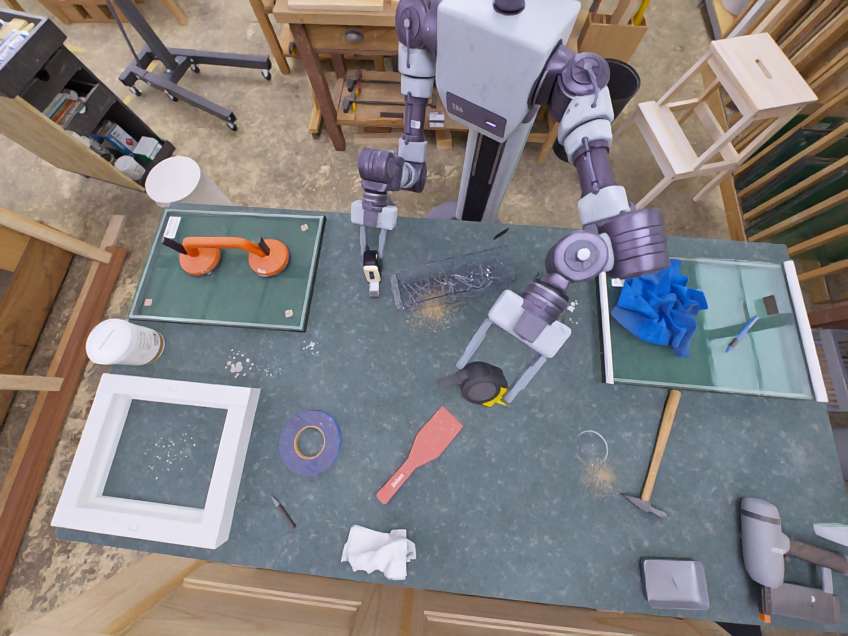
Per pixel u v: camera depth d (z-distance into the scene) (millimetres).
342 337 775
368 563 597
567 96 591
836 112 1487
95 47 2329
